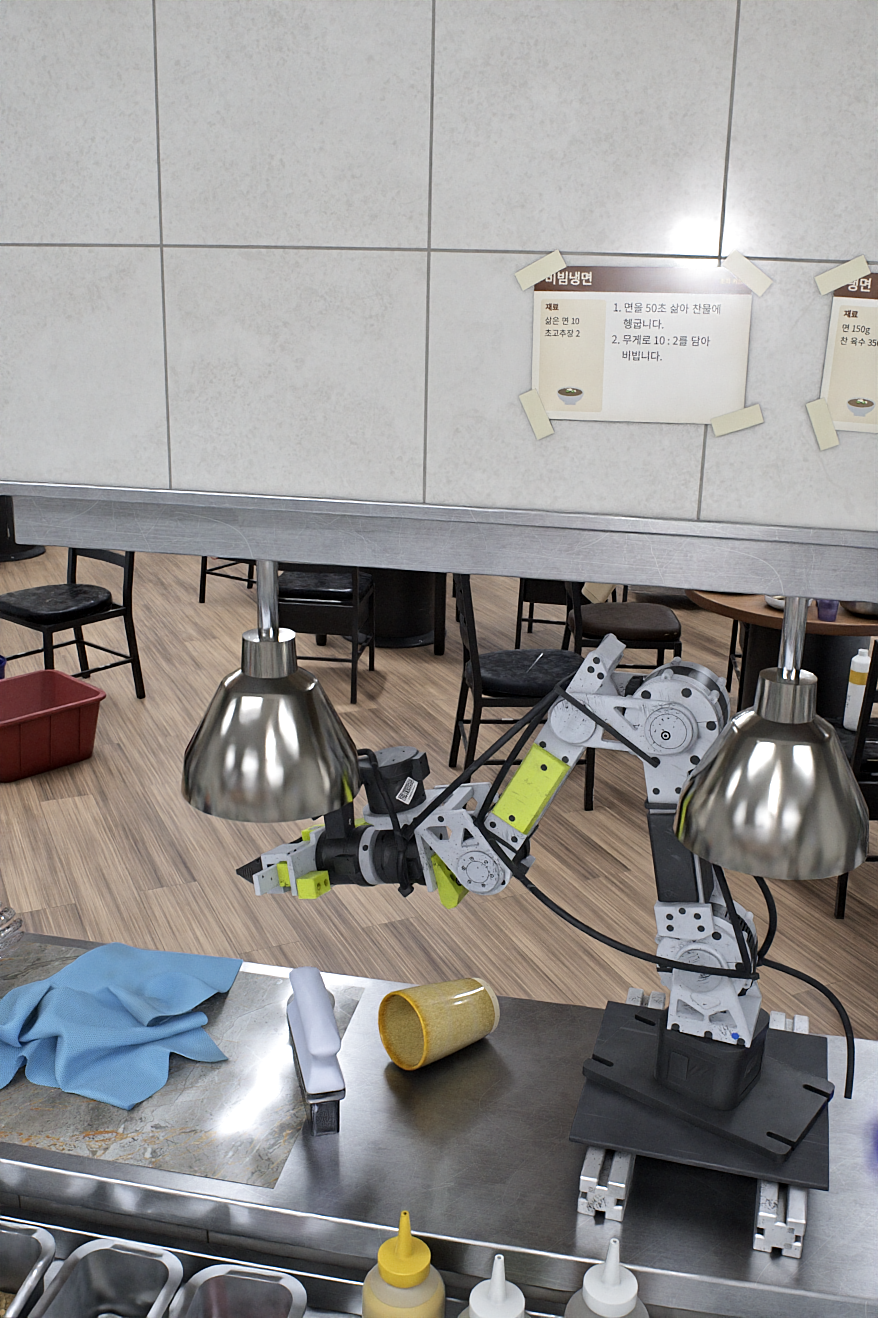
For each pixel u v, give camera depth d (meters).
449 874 1.199
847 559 0.883
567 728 1.077
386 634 5.999
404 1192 1.089
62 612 4.808
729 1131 1.091
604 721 1.065
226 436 0.926
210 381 0.915
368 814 1.198
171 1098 1.203
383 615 5.972
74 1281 1.055
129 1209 1.099
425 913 3.543
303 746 0.999
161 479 0.946
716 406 0.849
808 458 0.849
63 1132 1.150
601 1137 1.096
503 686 4.114
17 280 0.921
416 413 0.893
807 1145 1.089
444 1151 1.142
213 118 0.857
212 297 0.896
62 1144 1.134
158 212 0.885
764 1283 0.994
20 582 6.998
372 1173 1.111
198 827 4.042
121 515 0.983
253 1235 1.079
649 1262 1.015
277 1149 1.138
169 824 4.058
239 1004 1.361
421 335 0.875
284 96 0.844
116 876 3.707
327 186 0.857
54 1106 1.186
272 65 0.839
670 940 1.109
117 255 0.900
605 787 4.428
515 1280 1.037
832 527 0.859
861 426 0.834
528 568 0.932
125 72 0.859
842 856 0.922
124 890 3.627
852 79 0.773
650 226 0.824
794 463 0.852
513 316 0.859
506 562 0.933
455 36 0.811
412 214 0.851
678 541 0.903
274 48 0.835
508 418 0.881
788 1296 0.989
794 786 0.917
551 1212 1.069
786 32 0.772
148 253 0.895
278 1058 1.270
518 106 0.817
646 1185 1.103
